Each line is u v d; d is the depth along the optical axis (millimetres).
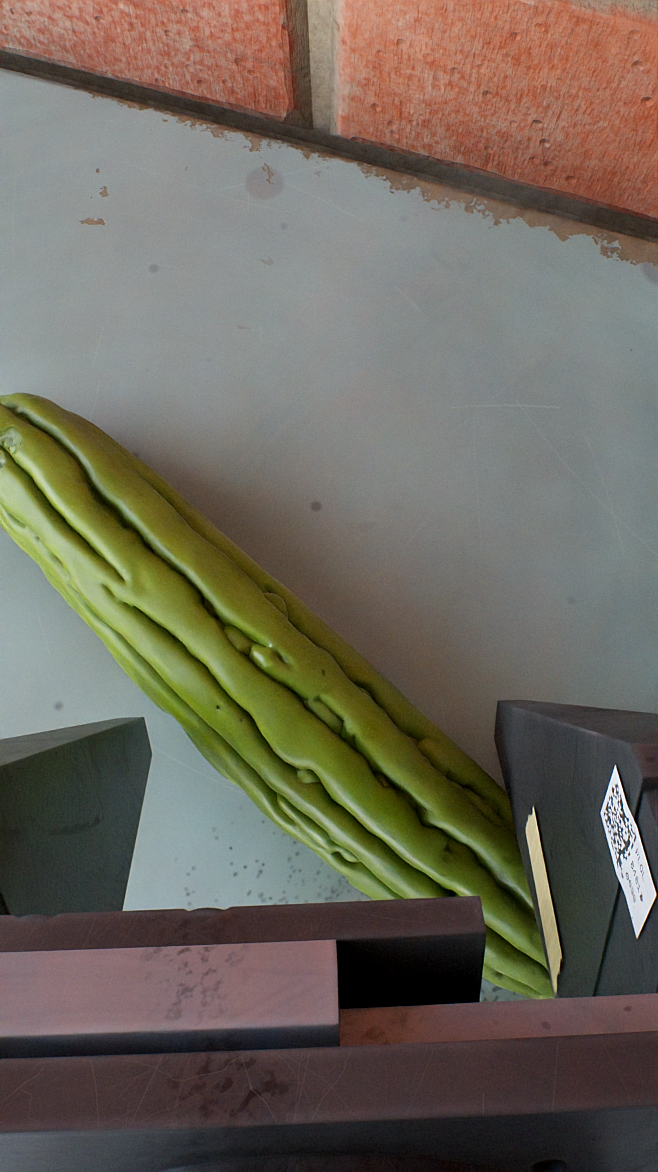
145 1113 72
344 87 235
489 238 244
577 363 235
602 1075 73
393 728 178
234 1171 74
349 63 227
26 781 120
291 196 247
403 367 235
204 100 254
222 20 226
